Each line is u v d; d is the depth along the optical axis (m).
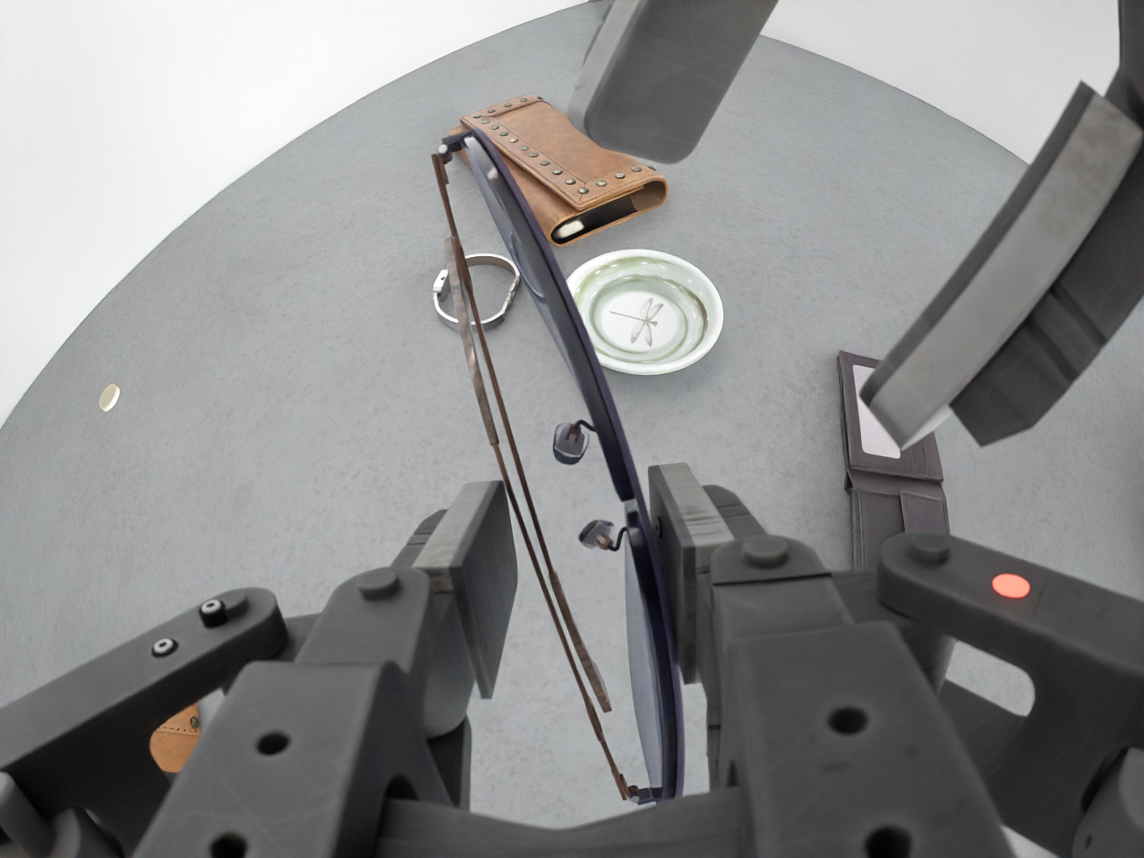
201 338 0.344
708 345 0.280
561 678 0.222
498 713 0.214
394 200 0.405
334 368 0.317
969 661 0.201
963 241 0.359
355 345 0.325
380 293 0.348
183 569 0.251
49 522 0.267
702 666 0.059
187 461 0.289
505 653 0.228
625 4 0.054
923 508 0.233
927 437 0.260
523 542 0.256
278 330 0.339
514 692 0.219
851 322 0.315
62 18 0.180
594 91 0.062
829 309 0.321
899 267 0.341
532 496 0.268
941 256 0.348
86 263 0.359
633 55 0.057
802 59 0.557
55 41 0.190
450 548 0.067
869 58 0.525
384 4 0.465
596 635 0.231
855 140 0.438
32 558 0.251
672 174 0.400
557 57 0.551
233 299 0.363
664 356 0.294
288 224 0.406
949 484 0.253
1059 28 0.276
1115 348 0.296
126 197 0.364
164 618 0.235
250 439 0.294
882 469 0.252
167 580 0.247
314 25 0.418
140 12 0.249
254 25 0.363
